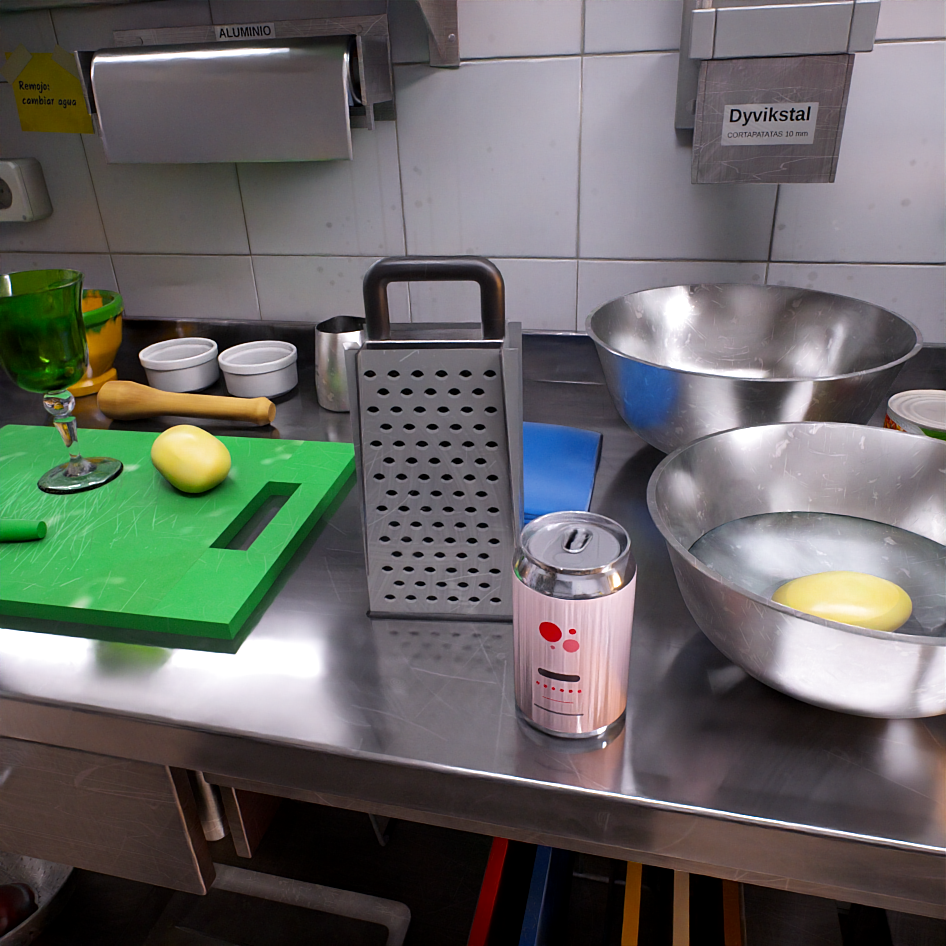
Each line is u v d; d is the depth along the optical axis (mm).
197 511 668
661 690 479
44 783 541
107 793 528
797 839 394
